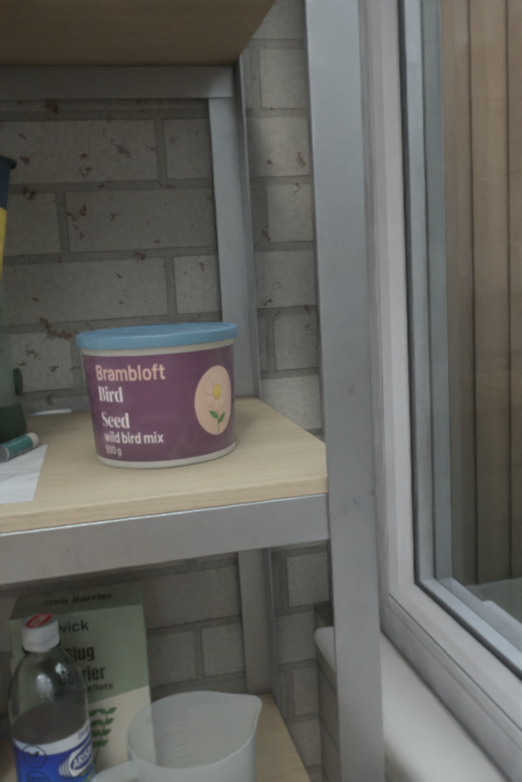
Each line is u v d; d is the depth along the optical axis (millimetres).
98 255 816
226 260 842
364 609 520
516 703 560
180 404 544
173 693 907
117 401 546
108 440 560
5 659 854
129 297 830
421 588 753
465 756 590
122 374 539
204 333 542
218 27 682
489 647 626
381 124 706
